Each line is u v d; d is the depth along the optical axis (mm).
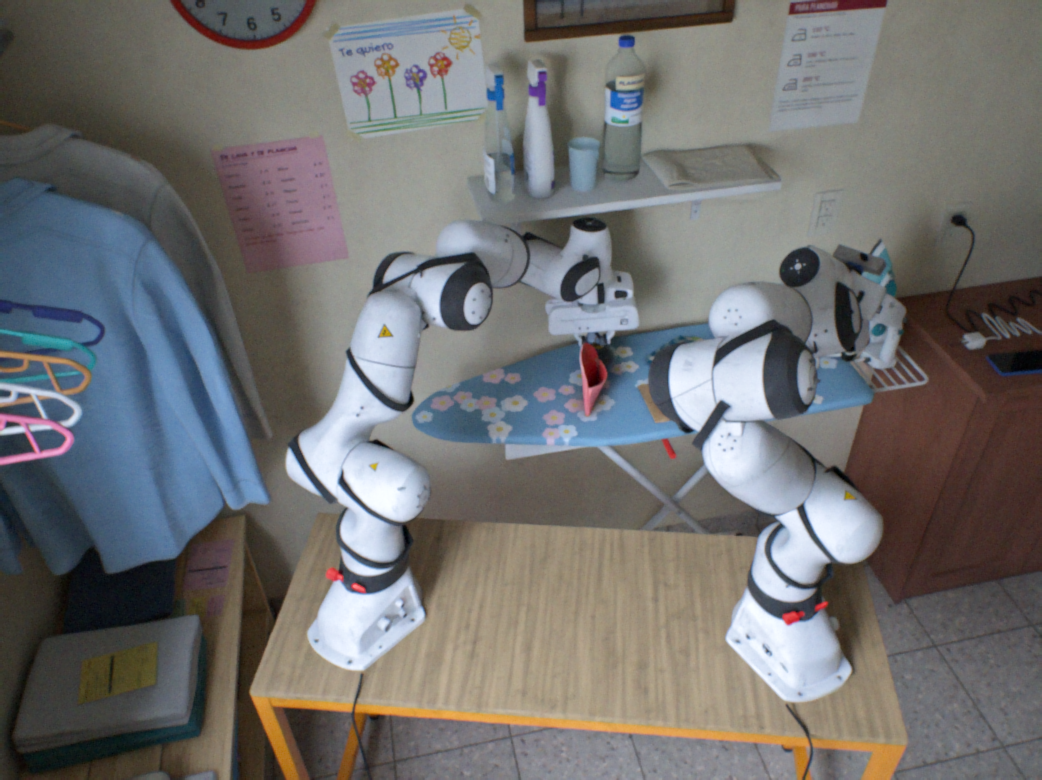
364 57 1613
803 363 1053
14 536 1644
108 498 1570
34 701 1711
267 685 1489
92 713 1688
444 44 1629
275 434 2122
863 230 2112
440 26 1607
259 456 2155
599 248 1735
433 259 1402
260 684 1491
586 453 2392
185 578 2074
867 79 1860
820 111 1884
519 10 1620
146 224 1517
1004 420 2052
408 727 2244
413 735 2226
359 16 1568
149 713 1685
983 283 2307
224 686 1846
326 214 1792
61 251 1288
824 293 1389
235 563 2106
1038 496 2282
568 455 2382
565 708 1441
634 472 2119
